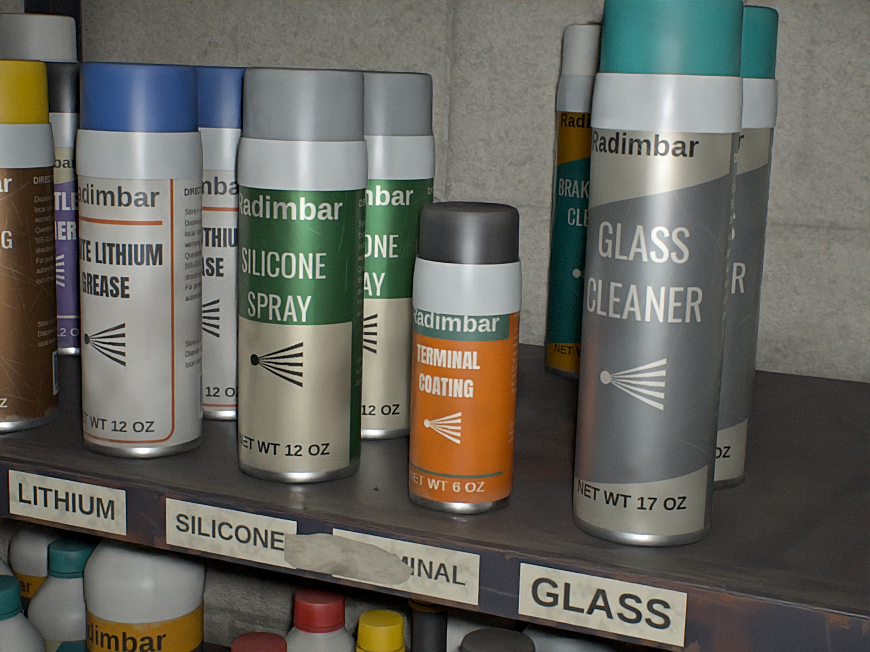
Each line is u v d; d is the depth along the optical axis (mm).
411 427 648
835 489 696
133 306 695
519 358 1001
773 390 921
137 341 699
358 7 1090
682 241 574
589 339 603
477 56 1056
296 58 1121
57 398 784
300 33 1116
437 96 1075
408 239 746
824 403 887
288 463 674
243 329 677
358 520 623
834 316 977
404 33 1078
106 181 685
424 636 864
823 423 833
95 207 691
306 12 1110
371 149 730
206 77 759
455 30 1061
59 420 785
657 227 573
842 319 975
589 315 602
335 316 666
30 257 745
